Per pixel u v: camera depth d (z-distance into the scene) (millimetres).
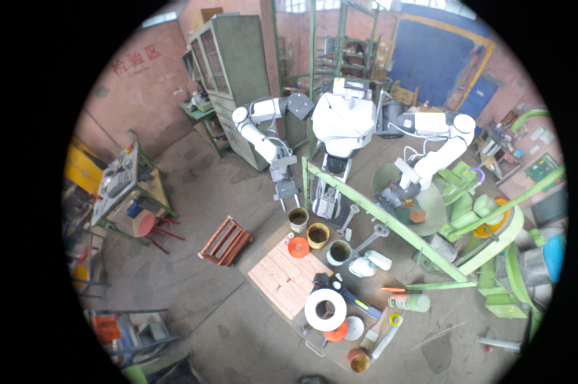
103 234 1256
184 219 1544
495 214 615
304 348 962
